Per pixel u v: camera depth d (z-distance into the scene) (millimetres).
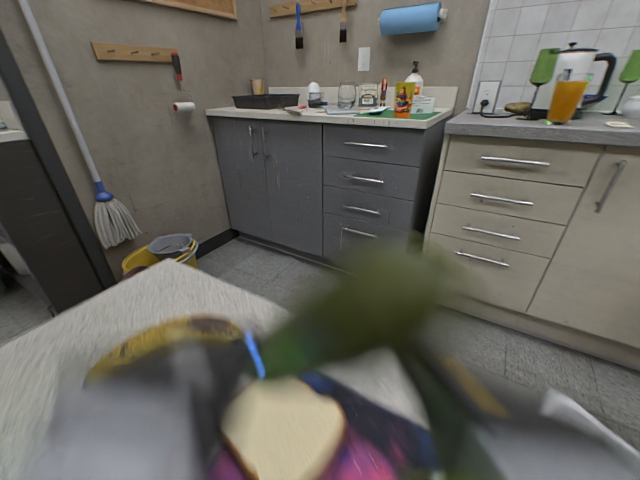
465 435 60
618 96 1203
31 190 1158
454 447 64
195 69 1588
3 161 1072
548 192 1009
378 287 65
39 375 342
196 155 1729
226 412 63
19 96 1044
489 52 1355
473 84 1438
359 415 292
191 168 1723
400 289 62
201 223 1889
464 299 62
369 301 66
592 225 984
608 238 977
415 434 275
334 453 259
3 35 977
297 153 1507
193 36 1532
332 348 77
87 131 1247
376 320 64
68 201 1247
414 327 62
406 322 62
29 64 1050
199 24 1543
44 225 1221
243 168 1766
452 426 65
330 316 75
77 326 410
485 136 1035
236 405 74
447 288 58
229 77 1787
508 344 1282
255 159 1681
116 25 1239
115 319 421
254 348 89
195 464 50
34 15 1030
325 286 81
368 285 67
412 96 1127
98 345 380
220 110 1624
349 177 1359
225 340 84
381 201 1373
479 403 60
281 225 1809
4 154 1070
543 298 1170
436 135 1337
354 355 71
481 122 1024
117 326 409
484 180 1097
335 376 87
